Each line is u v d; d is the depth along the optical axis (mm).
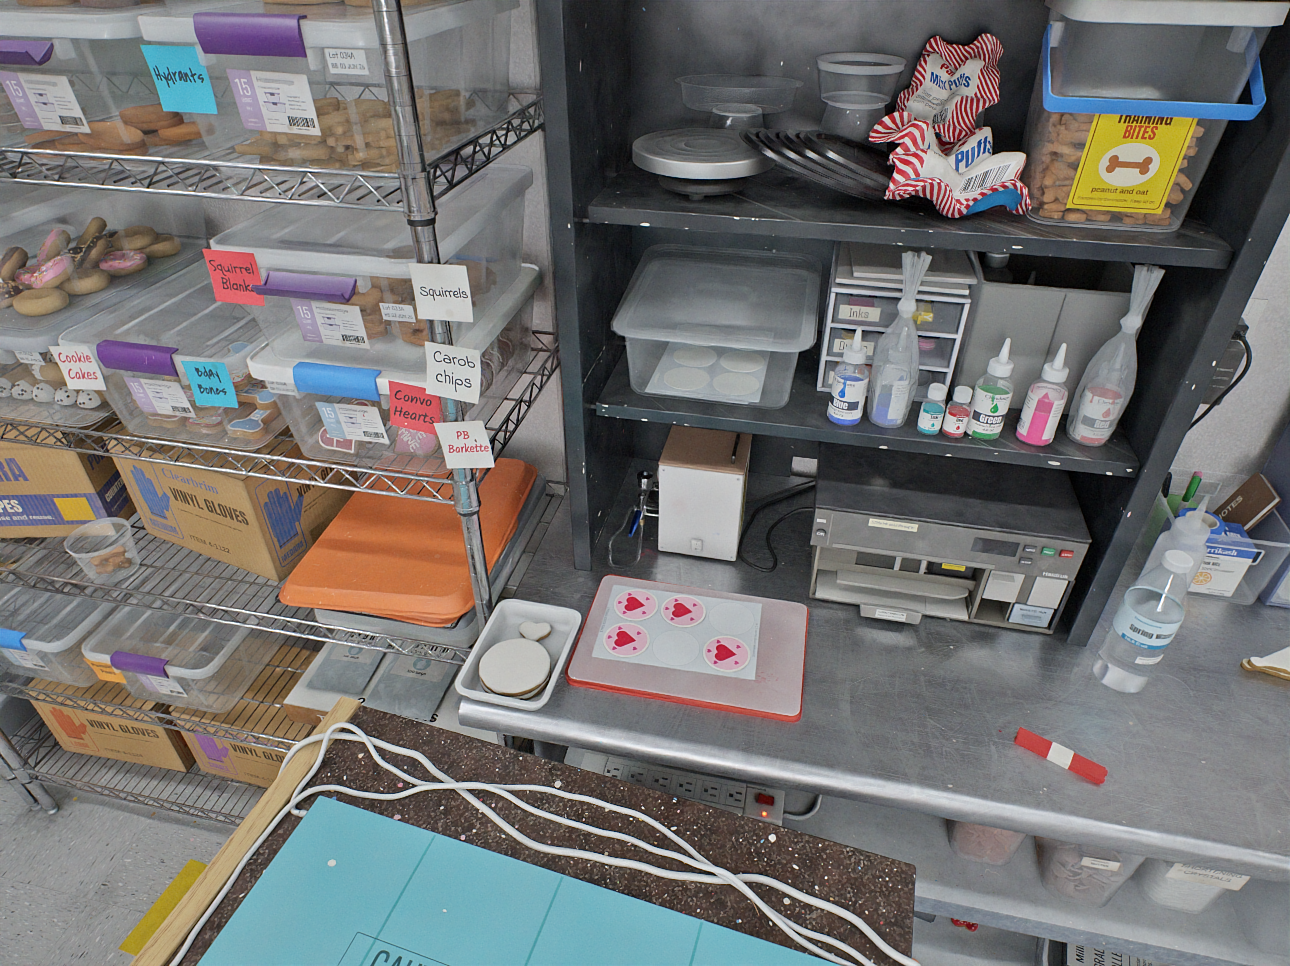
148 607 1304
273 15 739
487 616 1133
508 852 894
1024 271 1126
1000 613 1135
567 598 1172
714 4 1028
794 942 817
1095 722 996
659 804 942
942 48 954
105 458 1416
